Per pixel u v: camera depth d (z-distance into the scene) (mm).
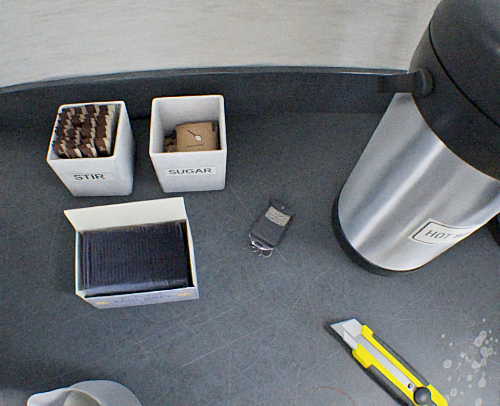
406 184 322
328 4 416
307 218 508
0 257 457
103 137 433
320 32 456
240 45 469
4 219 480
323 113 584
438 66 234
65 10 382
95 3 382
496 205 287
